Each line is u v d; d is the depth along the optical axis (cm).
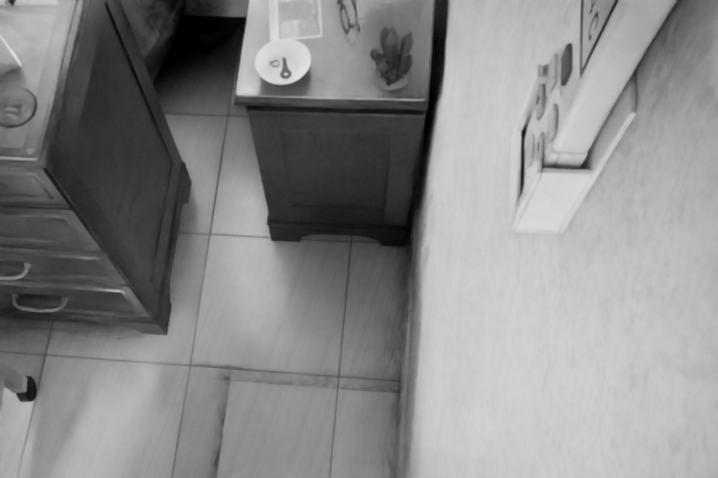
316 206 165.6
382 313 174.4
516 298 50.5
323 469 163.6
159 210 166.9
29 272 149.3
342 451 164.5
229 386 172.2
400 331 172.5
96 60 124.8
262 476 164.4
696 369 22.5
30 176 111.0
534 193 35.9
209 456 167.1
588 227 35.0
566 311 37.6
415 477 120.9
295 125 137.1
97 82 125.9
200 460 167.0
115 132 136.0
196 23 208.3
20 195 117.6
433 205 130.3
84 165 122.9
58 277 150.3
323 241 182.3
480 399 61.9
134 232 150.7
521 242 50.4
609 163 32.6
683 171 24.8
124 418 172.2
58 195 116.2
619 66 28.1
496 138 65.3
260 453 166.2
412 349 153.2
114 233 138.0
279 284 179.6
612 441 29.4
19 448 172.2
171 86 202.0
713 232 22.2
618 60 27.8
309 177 154.7
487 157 69.8
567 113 31.3
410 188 154.0
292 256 181.7
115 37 132.6
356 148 142.9
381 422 165.8
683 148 25.0
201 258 184.1
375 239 177.1
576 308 35.9
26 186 114.6
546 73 36.3
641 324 27.3
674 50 26.9
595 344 32.5
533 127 38.0
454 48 114.9
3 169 110.3
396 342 171.7
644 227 27.8
